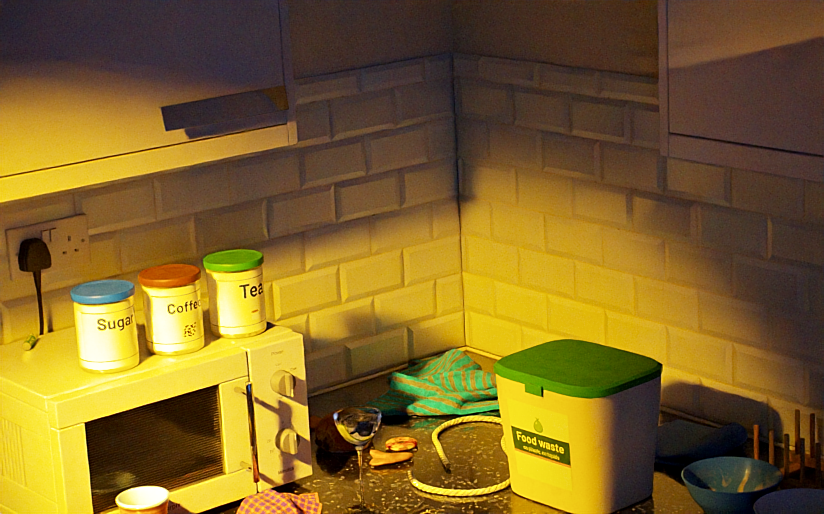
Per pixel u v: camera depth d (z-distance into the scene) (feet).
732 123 8.975
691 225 10.746
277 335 10.148
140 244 10.818
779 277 10.318
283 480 10.212
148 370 9.668
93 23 9.236
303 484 10.341
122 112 9.418
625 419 9.617
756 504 9.262
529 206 11.784
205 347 9.970
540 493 9.884
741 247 10.484
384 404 11.504
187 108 9.555
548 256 11.745
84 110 9.283
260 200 11.305
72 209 10.513
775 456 10.403
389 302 12.059
